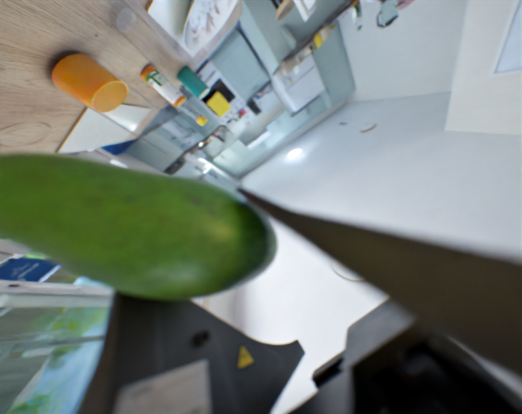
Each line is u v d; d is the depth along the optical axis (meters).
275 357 0.077
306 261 1.520
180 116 3.071
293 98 3.040
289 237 1.881
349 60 2.818
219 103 2.927
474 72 1.114
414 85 2.226
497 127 1.238
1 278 1.693
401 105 2.360
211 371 0.053
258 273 0.061
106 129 0.523
